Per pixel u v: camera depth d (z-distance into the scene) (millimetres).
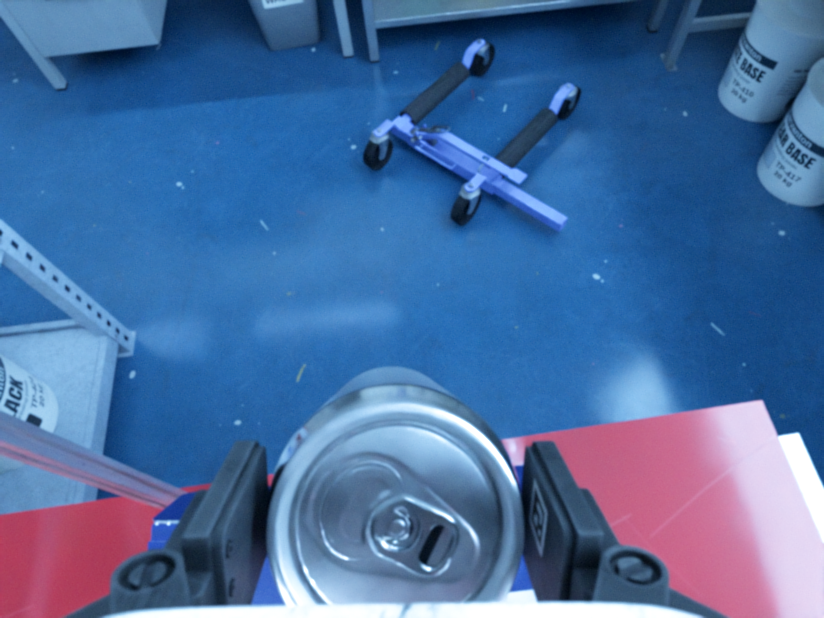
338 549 133
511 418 1598
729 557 679
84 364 1582
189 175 2055
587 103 2143
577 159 2020
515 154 1887
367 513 134
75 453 446
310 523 132
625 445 744
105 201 2015
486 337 1716
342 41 2238
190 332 1762
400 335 1730
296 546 134
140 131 2166
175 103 2228
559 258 1834
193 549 106
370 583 132
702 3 2384
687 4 2003
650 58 2242
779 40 1792
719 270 1791
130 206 2000
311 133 2126
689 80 2179
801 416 1569
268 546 127
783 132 1789
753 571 671
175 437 1610
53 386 1555
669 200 1923
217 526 111
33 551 712
